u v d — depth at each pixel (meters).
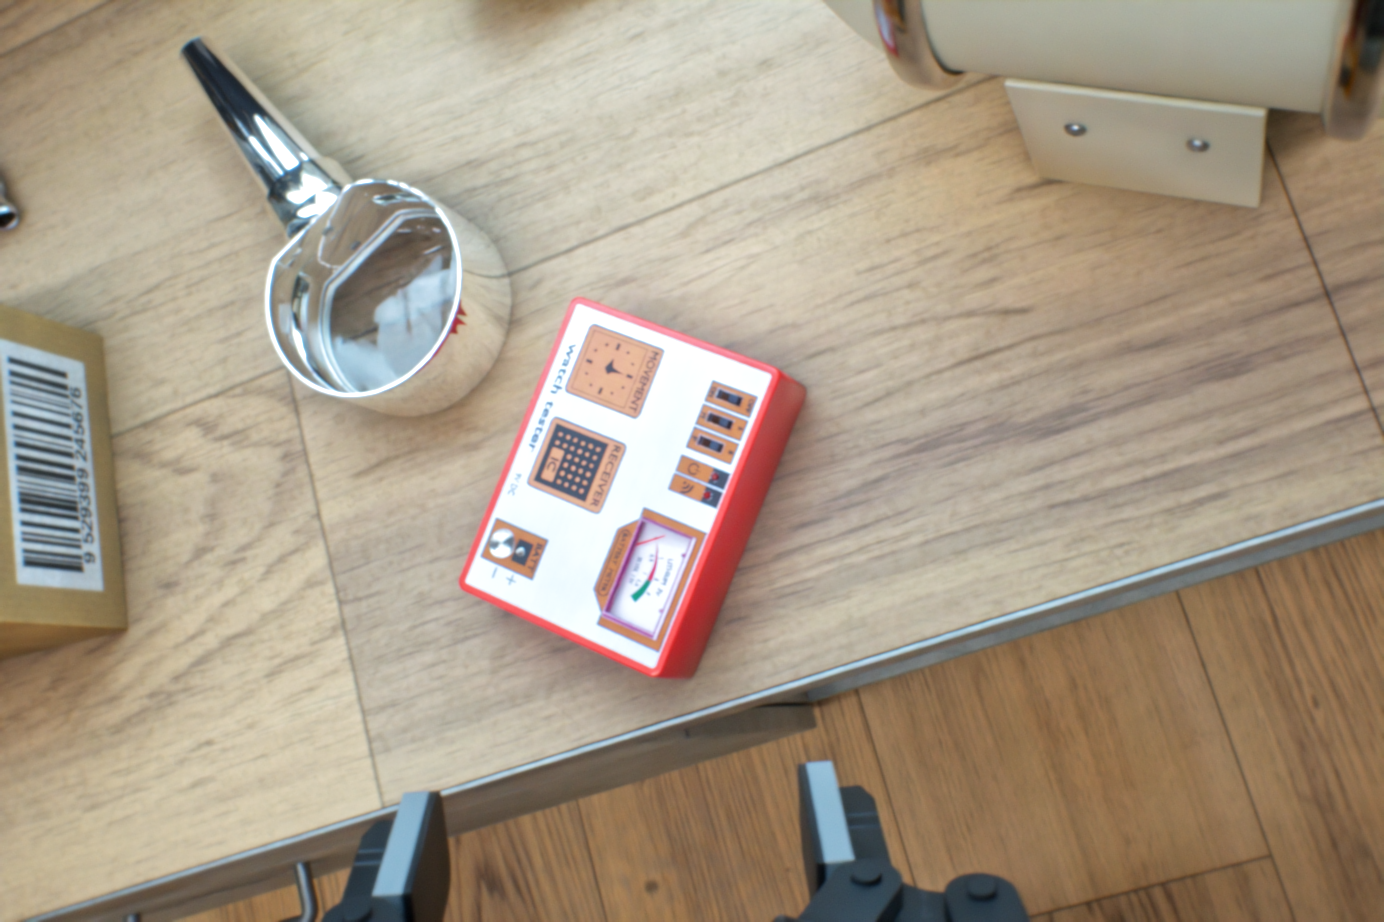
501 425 0.538
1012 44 0.376
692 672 0.499
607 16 0.549
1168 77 0.370
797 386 0.493
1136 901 1.049
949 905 0.244
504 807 0.940
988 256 0.490
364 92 0.579
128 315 0.600
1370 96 0.341
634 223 0.533
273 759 0.548
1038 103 0.421
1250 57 0.351
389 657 0.539
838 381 0.500
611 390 0.493
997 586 0.473
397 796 0.530
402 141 0.570
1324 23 0.333
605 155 0.541
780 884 1.132
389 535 0.547
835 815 0.273
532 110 0.554
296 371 0.526
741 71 0.528
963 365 0.487
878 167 0.507
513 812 1.026
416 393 0.524
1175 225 0.472
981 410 0.483
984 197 0.493
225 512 0.571
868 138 0.509
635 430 0.488
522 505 0.498
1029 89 0.412
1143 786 1.059
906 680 1.124
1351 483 0.444
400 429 0.552
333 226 0.541
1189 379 0.464
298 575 0.556
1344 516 0.443
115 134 0.616
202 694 0.562
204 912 1.289
